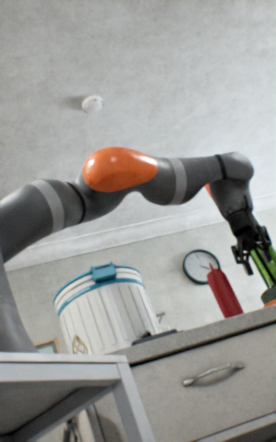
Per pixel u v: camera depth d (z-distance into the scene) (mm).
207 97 3302
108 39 2694
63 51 2659
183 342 1287
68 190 1353
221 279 1510
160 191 1496
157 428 1185
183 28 2802
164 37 2807
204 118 3455
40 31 2523
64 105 2951
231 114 3517
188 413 1213
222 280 1509
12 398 1036
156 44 2826
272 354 1321
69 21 2533
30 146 3117
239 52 3084
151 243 4226
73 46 2656
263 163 4139
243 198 1595
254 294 4101
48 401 1127
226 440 1200
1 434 1203
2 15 2391
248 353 1313
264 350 1324
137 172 1421
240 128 3674
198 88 3209
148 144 3473
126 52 2801
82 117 3072
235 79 3257
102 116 3121
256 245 1549
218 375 1272
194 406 1223
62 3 2445
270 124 3757
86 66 2785
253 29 2977
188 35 2852
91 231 4079
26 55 2604
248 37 3013
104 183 1401
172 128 3426
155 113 3257
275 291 1637
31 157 3195
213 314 3959
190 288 4053
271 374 1292
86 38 2644
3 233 1289
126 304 1464
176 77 3072
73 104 2968
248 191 1620
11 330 1056
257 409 1240
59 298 1528
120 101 3073
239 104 3463
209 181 1554
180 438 1180
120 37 2710
